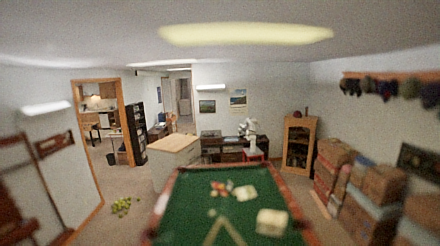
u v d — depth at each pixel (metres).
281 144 4.125
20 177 1.395
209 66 3.601
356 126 2.358
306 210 2.480
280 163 4.063
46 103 1.688
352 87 2.244
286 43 1.596
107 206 2.573
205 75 3.641
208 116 3.859
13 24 0.628
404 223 1.135
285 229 1.340
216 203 1.734
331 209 2.287
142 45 1.388
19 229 1.294
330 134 3.079
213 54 2.345
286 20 0.901
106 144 5.519
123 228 2.150
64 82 1.965
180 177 2.235
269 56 2.718
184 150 2.881
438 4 0.578
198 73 3.623
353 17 0.736
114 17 0.683
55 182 1.730
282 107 3.904
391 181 1.417
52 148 1.731
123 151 4.145
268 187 1.966
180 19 0.848
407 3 0.549
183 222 1.468
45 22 0.610
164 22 0.869
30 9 0.515
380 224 1.500
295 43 1.578
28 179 1.452
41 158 1.563
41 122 1.618
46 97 1.689
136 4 0.595
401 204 1.471
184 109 9.604
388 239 1.566
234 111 3.862
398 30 0.848
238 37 1.353
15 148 1.373
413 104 1.417
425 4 0.566
